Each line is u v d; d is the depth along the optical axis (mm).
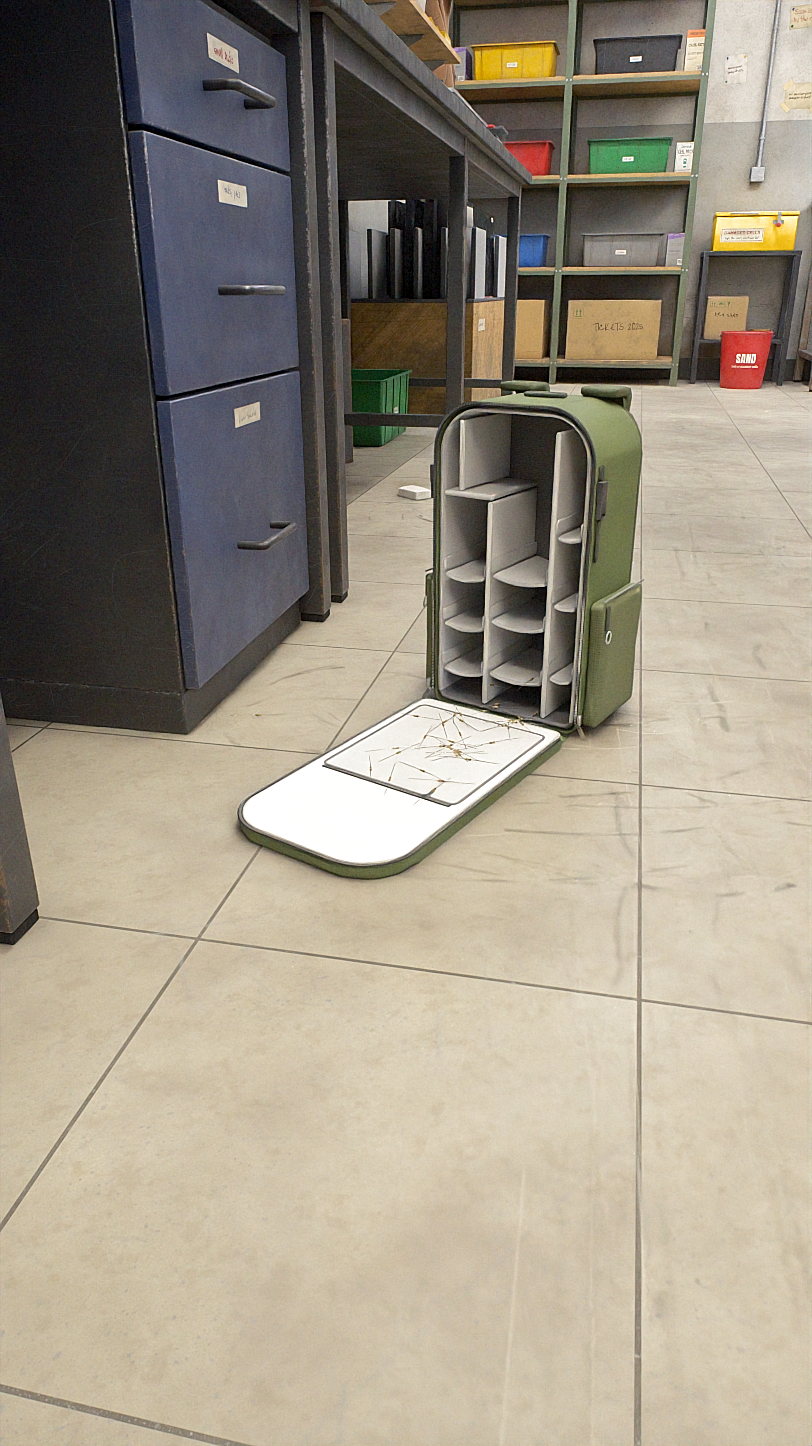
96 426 961
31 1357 452
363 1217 520
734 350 4720
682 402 4235
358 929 754
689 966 712
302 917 769
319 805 905
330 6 1178
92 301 912
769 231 4692
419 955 725
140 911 777
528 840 875
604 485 959
